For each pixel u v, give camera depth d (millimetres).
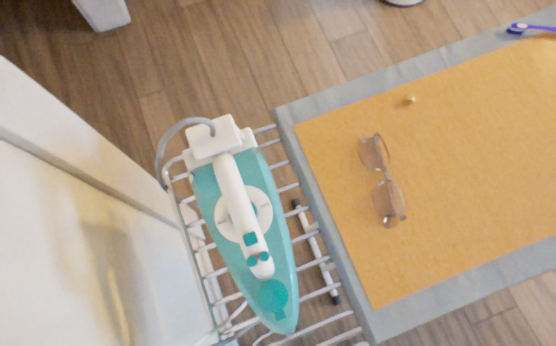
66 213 513
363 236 570
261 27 1716
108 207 667
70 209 529
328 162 603
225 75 1649
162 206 975
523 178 595
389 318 539
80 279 486
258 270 442
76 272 482
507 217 578
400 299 546
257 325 1365
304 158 606
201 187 521
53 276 432
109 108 1605
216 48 1686
